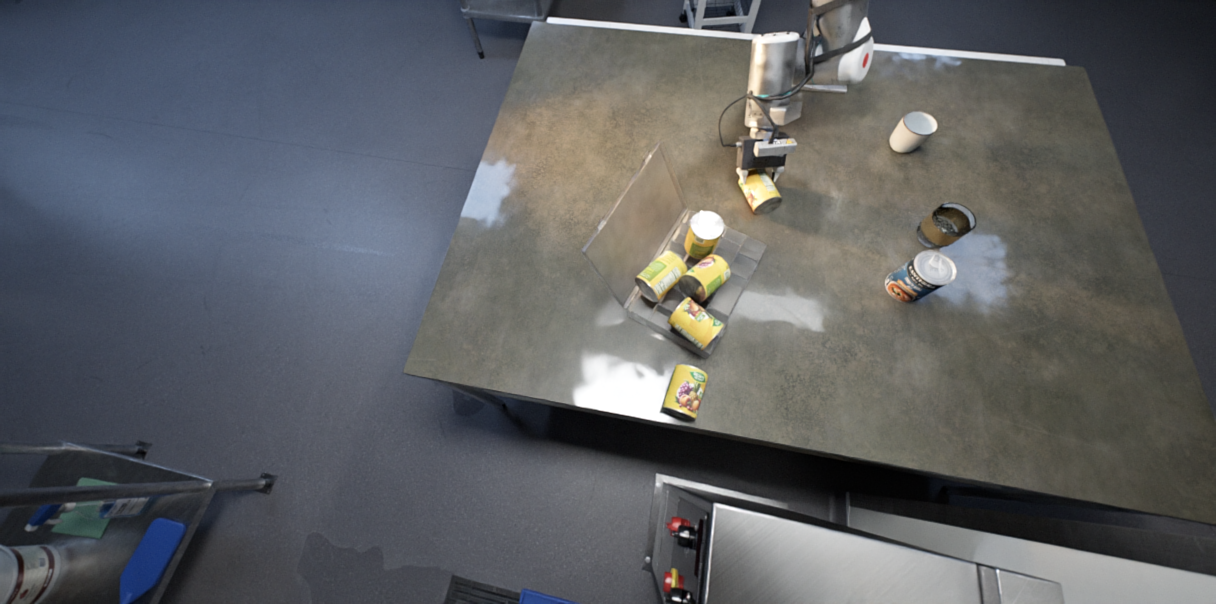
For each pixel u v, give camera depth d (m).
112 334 1.928
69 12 2.921
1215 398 1.621
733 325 1.007
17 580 1.215
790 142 0.962
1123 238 1.054
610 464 1.619
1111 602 0.661
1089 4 2.519
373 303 1.934
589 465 1.621
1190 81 2.250
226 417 1.754
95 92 2.584
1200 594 0.565
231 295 1.982
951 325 0.985
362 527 1.569
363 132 2.358
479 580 1.486
